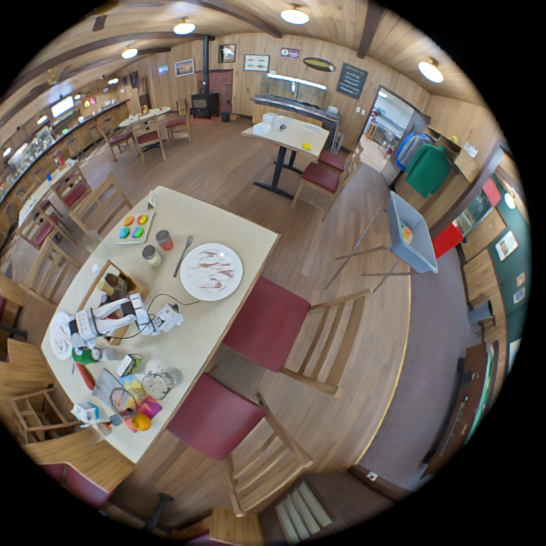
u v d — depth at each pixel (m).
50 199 2.001
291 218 1.784
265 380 1.032
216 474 0.546
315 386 0.430
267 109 2.645
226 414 0.572
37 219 0.798
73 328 0.198
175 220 0.720
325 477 0.400
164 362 0.445
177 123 2.229
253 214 1.775
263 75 2.050
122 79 2.877
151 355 0.451
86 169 2.439
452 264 1.751
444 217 0.946
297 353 1.137
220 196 1.890
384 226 1.908
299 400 0.945
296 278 1.445
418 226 0.755
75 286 0.525
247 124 3.354
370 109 1.872
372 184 2.481
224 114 3.170
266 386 1.009
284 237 1.651
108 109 2.699
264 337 0.774
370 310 1.310
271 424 0.500
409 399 0.750
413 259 0.600
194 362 0.457
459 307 1.245
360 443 0.619
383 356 1.074
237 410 0.587
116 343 0.432
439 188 1.028
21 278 1.084
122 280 0.505
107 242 0.647
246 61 2.092
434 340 1.057
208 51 1.811
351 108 2.136
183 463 0.581
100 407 0.303
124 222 0.668
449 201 0.843
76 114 2.647
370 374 1.003
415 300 1.355
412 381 0.862
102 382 0.356
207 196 1.882
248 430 0.532
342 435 0.720
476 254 1.147
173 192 0.814
